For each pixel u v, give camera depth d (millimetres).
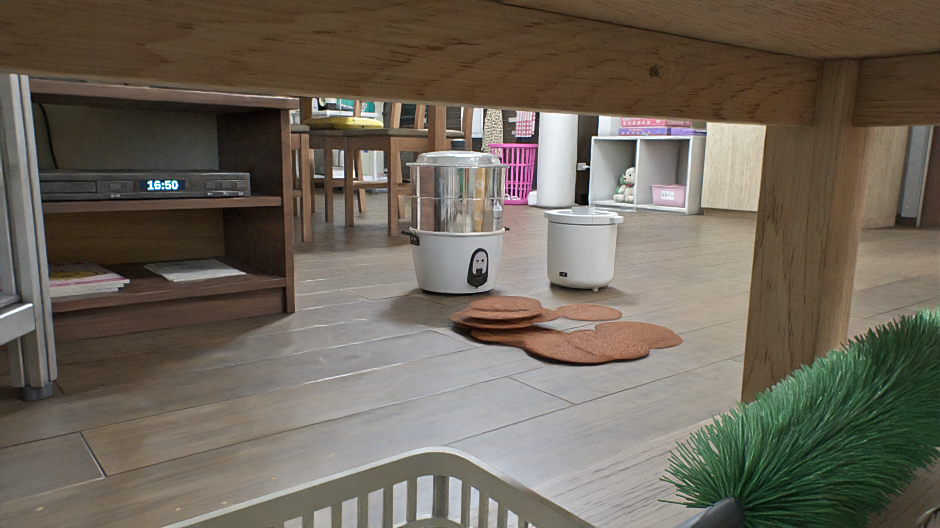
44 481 743
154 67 250
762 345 598
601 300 1676
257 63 272
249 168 1574
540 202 4347
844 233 565
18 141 906
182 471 764
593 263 1749
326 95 296
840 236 562
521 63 355
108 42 240
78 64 236
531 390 1037
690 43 437
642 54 411
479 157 1636
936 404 431
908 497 435
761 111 499
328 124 3323
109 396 987
